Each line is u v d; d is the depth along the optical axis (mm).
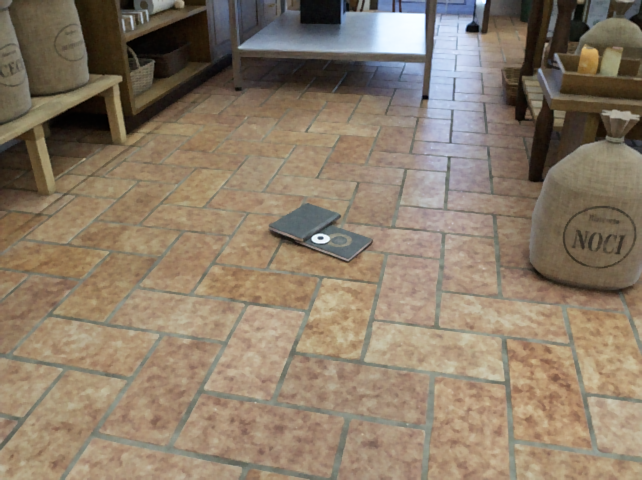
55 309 1421
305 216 1775
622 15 2690
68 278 1540
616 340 1317
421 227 1781
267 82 3220
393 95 3010
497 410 1136
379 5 5732
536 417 1119
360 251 1654
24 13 1925
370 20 3645
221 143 2406
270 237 1727
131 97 2402
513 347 1299
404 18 3718
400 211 1873
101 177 2111
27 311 1410
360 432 1090
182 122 2634
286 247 1678
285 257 1630
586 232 1406
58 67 2045
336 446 1062
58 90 2081
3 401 1150
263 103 2887
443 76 3344
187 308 1425
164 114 2735
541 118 1954
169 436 1080
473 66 3568
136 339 1322
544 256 1489
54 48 2012
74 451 1046
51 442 1063
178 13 2800
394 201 1936
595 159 1367
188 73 2967
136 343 1310
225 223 1803
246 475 1008
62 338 1323
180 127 2575
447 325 1368
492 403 1152
